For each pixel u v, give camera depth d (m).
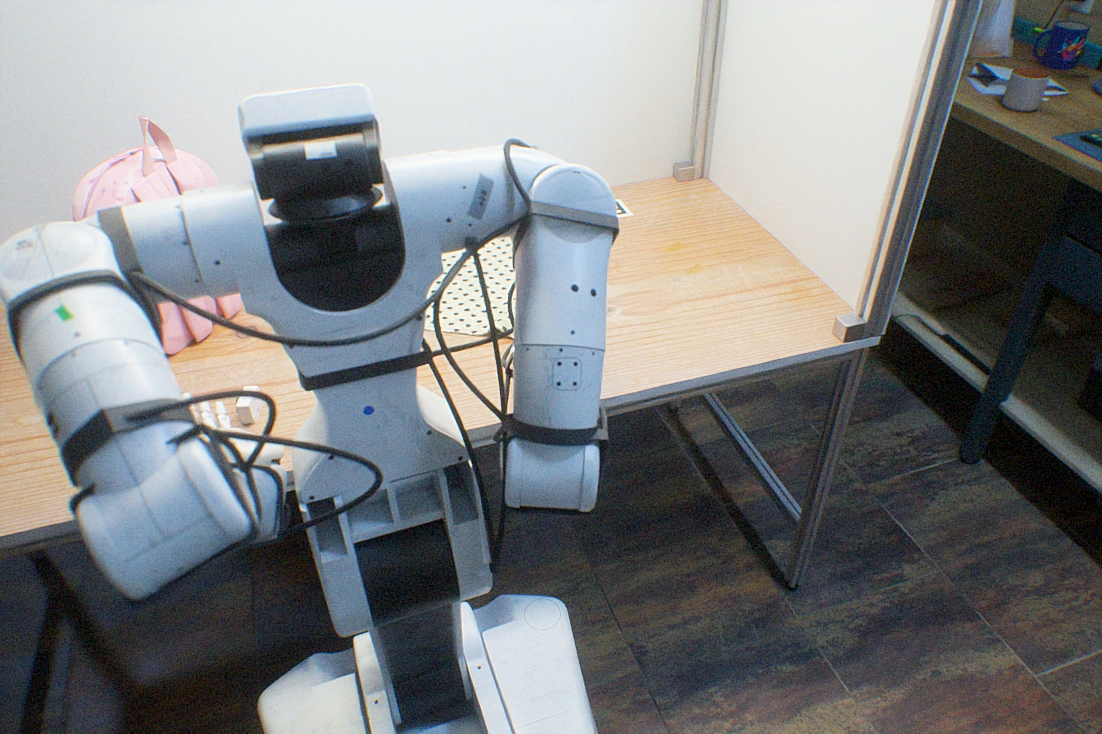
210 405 1.333
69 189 1.567
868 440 2.323
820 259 1.587
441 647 1.219
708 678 1.753
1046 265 1.848
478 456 2.301
